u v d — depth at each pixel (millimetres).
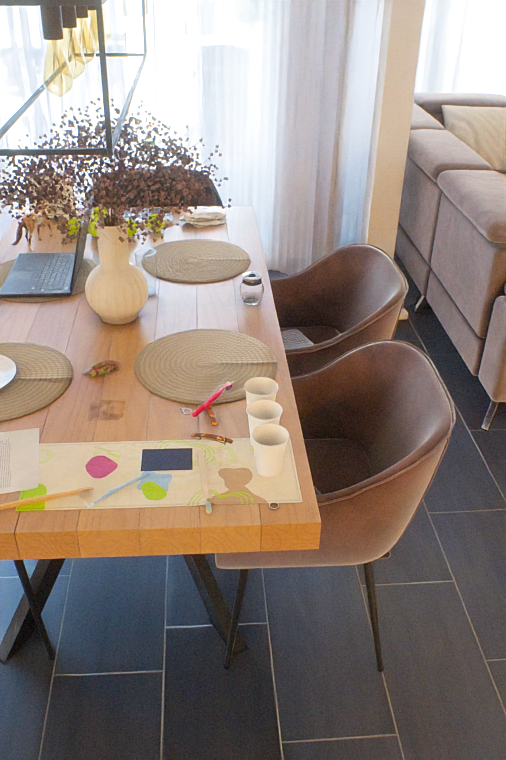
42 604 2096
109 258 1973
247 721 1851
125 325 2075
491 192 2979
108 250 1961
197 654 2022
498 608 2177
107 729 1822
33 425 1660
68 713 1856
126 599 2182
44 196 1740
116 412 1711
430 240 3544
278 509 1441
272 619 2131
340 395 2065
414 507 1723
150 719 1849
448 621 2134
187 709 1876
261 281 2173
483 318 2918
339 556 1741
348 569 2303
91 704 1880
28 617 2040
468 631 2104
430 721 1858
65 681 1936
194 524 1400
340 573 2289
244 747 1790
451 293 3260
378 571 2298
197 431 1654
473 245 2977
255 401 1600
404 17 3262
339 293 2633
